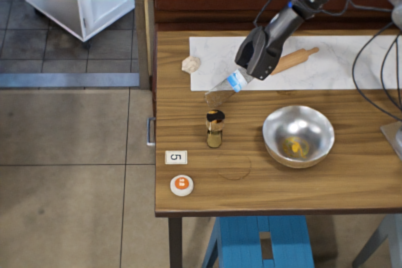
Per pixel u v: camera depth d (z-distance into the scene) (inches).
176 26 108.13
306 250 84.79
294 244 85.27
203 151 79.75
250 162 78.91
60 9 125.06
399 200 76.11
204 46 90.13
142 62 118.81
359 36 91.78
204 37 91.15
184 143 80.41
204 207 75.11
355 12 108.68
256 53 74.67
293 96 85.17
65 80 125.00
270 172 78.11
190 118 82.73
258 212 75.38
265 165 78.69
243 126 82.12
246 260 83.81
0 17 134.96
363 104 84.57
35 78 125.17
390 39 91.54
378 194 76.54
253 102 84.46
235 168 78.36
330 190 76.75
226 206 75.24
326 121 79.07
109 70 126.82
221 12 108.06
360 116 83.39
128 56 129.09
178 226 79.59
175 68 87.72
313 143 80.23
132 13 136.32
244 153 79.68
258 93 85.37
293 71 87.67
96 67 127.22
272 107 84.02
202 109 83.63
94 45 130.70
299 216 87.75
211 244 93.48
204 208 75.03
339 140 81.09
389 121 82.99
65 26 127.56
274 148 79.49
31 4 131.97
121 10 129.46
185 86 85.87
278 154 75.76
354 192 76.65
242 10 106.15
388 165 78.99
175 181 76.24
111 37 132.10
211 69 87.63
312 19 109.57
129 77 125.73
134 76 125.90
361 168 78.67
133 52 129.75
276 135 80.52
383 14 109.12
